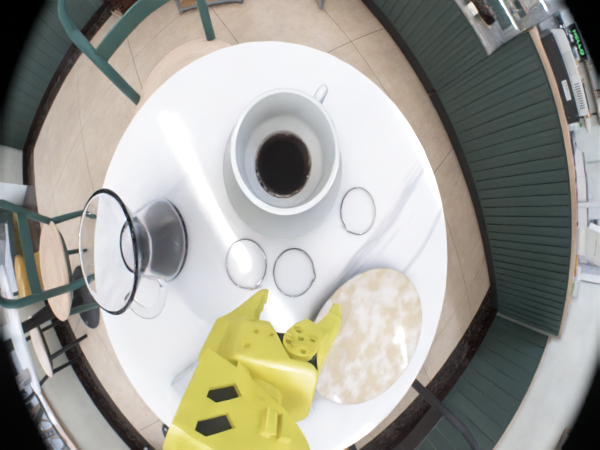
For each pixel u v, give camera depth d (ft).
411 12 2.447
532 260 2.251
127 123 2.536
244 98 0.695
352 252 0.775
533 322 2.373
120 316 0.606
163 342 0.650
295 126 0.644
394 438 3.670
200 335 0.681
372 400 0.818
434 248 0.851
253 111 0.504
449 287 3.719
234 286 0.704
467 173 3.603
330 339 0.404
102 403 2.254
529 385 1.550
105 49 0.680
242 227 0.706
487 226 3.508
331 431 0.786
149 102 0.620
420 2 2.130
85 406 1.608
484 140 2.659
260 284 0.720
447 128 3.552
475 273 3.920
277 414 0.203
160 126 0.637
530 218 2.107
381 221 0.794
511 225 2.705
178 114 0.650
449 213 3.661
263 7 2.916
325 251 0.757
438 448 2.566
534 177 1.769
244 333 0.305
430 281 0.852
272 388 0.263
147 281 0.639
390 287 0.763
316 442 0.775
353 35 3.230
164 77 1.359
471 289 3.906
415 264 0.831
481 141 2.745
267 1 2.922
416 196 0.825
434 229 0.848
